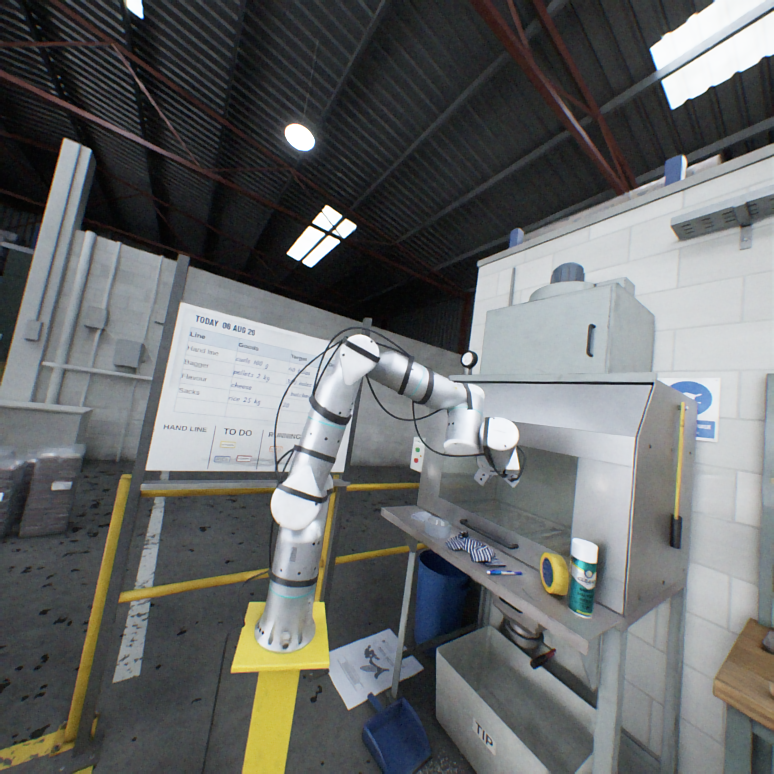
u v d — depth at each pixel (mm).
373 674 1625
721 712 1110
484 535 1194
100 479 3850
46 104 6614
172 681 1429
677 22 3245
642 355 1336
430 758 1267
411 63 4217
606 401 1033
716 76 3562
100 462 4533
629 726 1302
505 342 1528
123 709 1280
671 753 1176
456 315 9957
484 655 1673
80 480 3718
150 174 7873
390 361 833
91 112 6568
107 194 9675
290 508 707
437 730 1386
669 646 1228
